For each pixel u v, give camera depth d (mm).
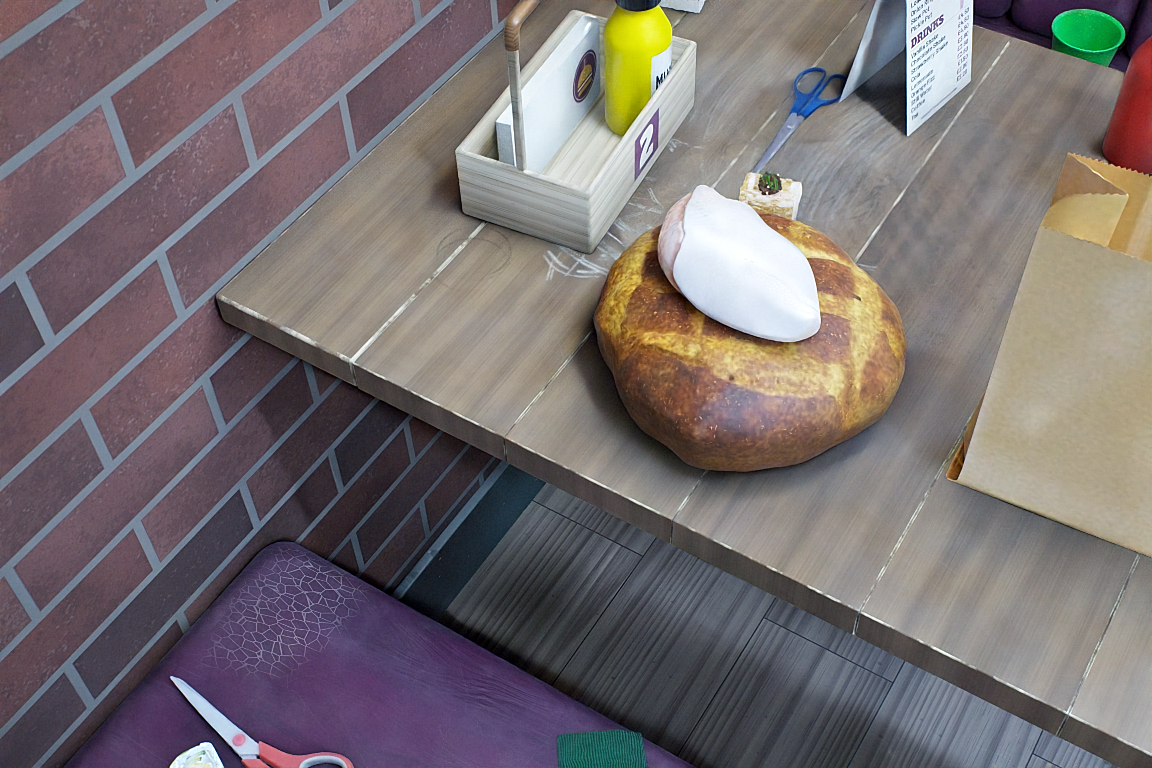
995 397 931
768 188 1152
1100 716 888
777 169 1233
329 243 1188
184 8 999
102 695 1252
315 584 1310
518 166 1132
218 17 1033
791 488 1009
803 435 976
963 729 1692
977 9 1841
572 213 1142
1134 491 925
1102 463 922
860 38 1353
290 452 1362
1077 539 974
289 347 1141
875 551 973
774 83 1312
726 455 981
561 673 1756
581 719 1214
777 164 1237
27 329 992
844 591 953
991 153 1239
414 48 1268
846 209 1197
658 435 1006
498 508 1834
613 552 1871
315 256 1178
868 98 1293
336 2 1145
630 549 1873
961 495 1001
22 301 977
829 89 1304
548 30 1375
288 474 1375
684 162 1243
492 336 1114
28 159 930
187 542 1271
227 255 1154
